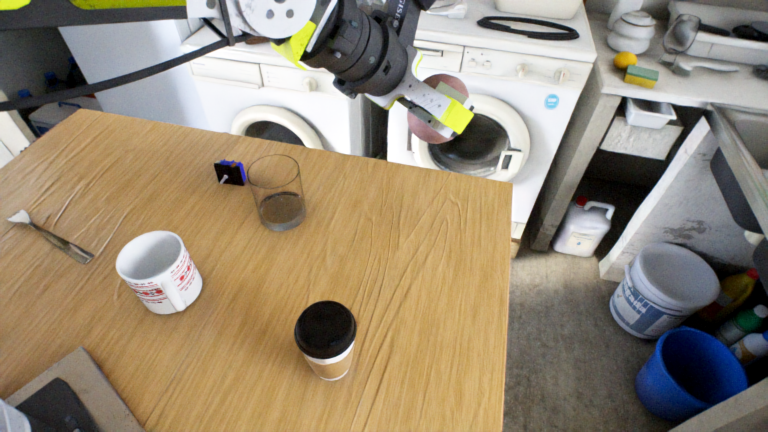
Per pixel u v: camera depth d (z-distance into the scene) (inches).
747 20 59.08
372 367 19.70
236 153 30.57
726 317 64.92
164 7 8.44
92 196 27.18
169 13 8.57
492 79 49.60
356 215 26.51
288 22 10.39
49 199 26.90
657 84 49.07
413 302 22.21
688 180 52.27
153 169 29.16
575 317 64.51
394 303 22.14
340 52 11.90
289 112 57.41
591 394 56.32
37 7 7.12
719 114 44.58
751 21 59.03
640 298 57.78
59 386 17.51
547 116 51.32
